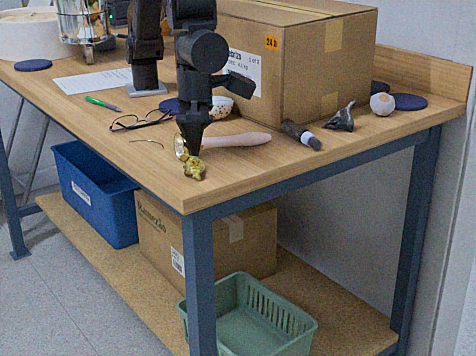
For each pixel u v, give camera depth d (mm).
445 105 1254
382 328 1597
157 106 1266
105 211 1910
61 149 2227
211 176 951
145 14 1196
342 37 1136
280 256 1917
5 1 2469
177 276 1719
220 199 927
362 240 1689
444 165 1367
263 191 1046
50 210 2210
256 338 1560
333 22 1104
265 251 1759
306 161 1020
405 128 1166
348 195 1684
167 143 1078
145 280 1805
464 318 1964
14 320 1976
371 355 1520
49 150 2833
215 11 919
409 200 1409
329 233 1803
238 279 1635
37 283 2163
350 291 1799
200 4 893
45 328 1939
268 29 1057
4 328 1940
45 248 2377
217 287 1592
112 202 1868
